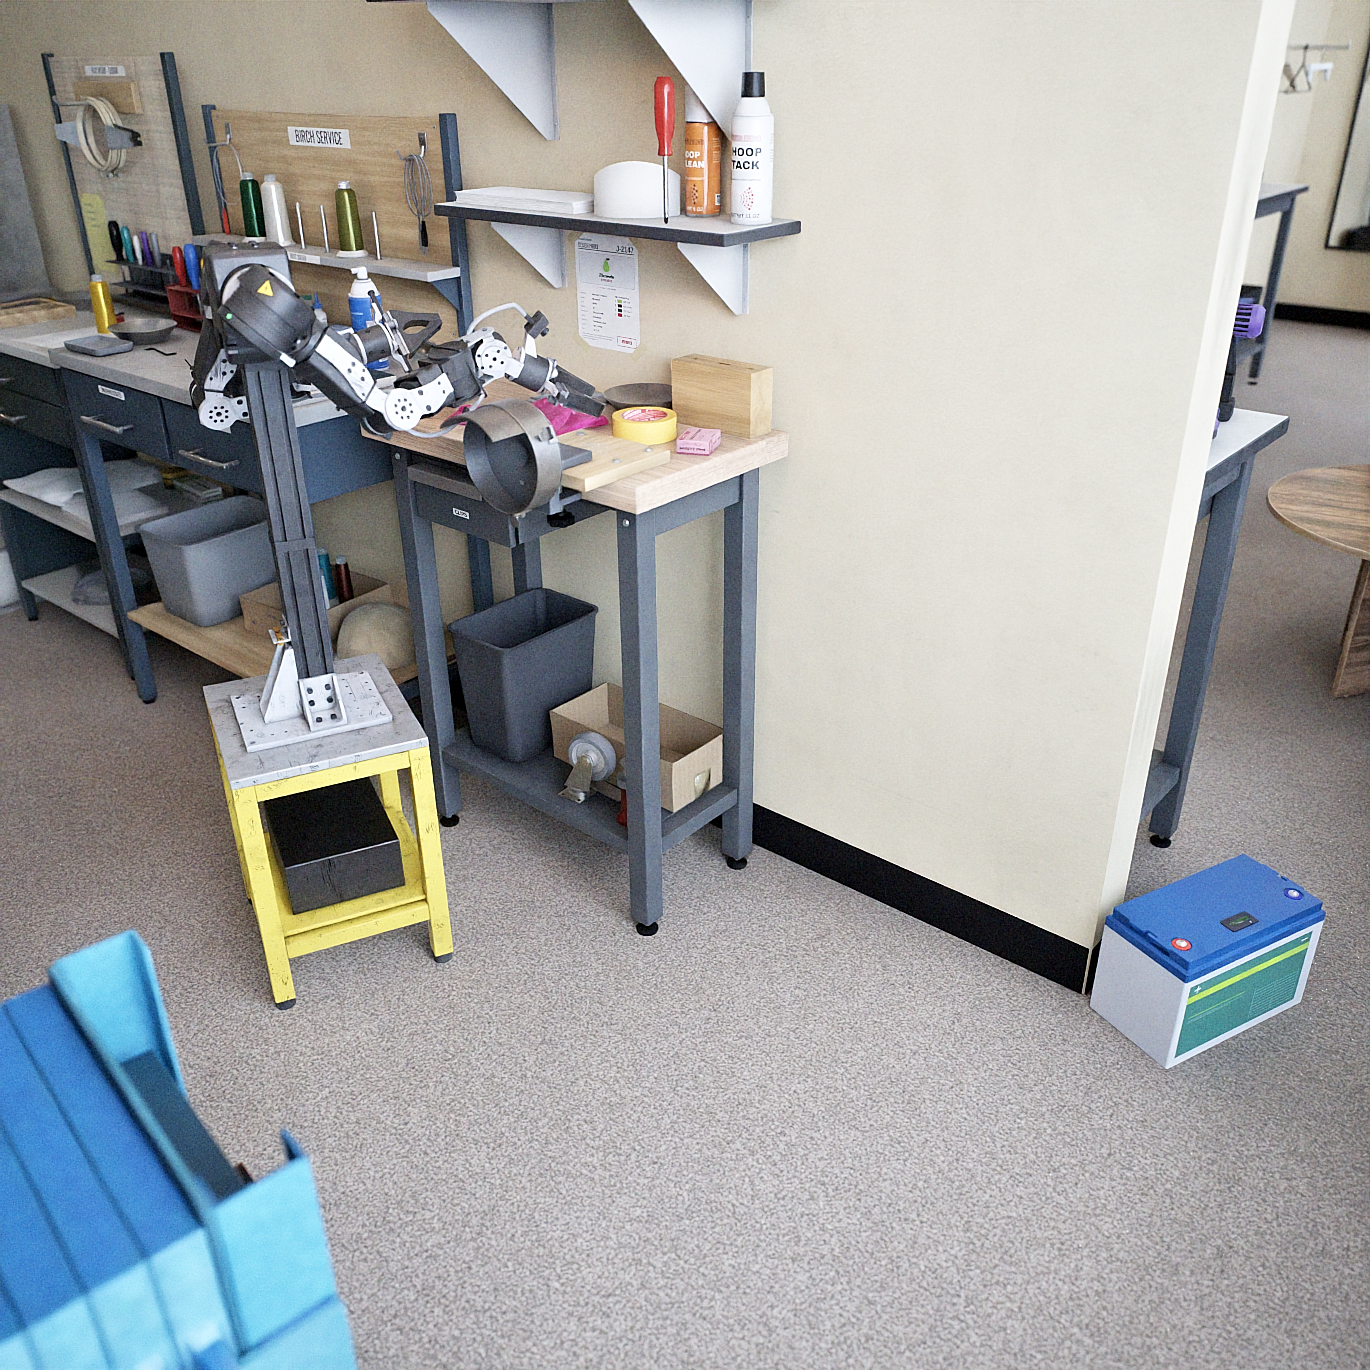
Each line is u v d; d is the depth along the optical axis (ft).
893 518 6.837
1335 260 23.218
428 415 6.142
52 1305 2.825
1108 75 5.305
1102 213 5.526
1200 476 5.990
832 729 7.694
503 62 7.002
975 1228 5.752
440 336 8.590
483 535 7.309
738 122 6.189
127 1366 2.995
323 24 8.423
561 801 7.828
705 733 8.055
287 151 8.964
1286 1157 6.098
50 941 7.675
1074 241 5.651
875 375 6.586
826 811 7.983
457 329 8.448
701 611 8.073
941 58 5.749
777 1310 5.390
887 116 6.023
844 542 7.116
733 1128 6.297
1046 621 6.445
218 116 9.358
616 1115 6.381
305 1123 6.355
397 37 8.007
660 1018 7.014
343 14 8.260
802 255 6.615
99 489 9.575
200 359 6.582
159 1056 4.164
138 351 9.017
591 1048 6.810
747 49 6.377
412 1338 5.290
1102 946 6.845
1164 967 6.459
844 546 7.126
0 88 11.667
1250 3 4.872
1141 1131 6.253
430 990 7.241
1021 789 6.928
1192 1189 5.934
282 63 8.852
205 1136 3.671
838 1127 6.296
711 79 6.264
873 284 6.400
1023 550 6.385
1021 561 6.415
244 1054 6.795
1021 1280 5.508
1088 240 5.609
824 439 6.949
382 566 10.335
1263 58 5.022
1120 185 5.434
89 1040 3.528
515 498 6.265
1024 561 6.404
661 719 8.283
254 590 9.700
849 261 6.443
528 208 7.078
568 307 7.875
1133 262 5.515
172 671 10.994
